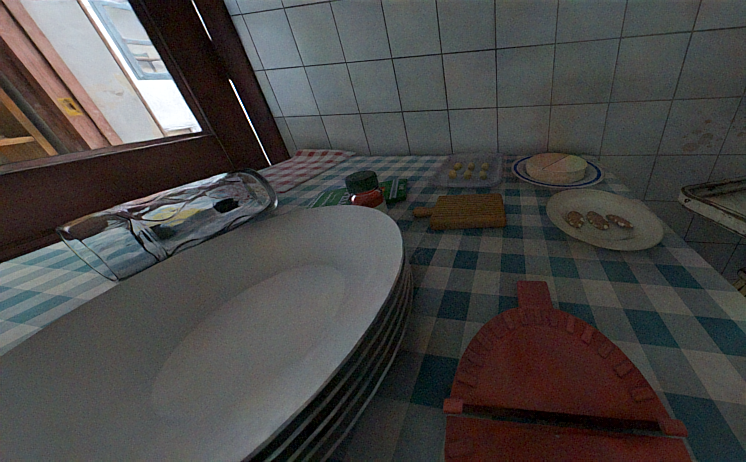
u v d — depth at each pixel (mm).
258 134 793
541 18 514
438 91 620
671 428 122
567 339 174
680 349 171
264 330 157
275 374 132
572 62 540
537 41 534
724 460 122
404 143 704
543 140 629
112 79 1053
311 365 121
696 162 587
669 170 607
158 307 161
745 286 429
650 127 571
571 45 526
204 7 638
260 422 96
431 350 181
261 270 203
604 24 500
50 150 962
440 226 324
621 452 124
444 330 195
